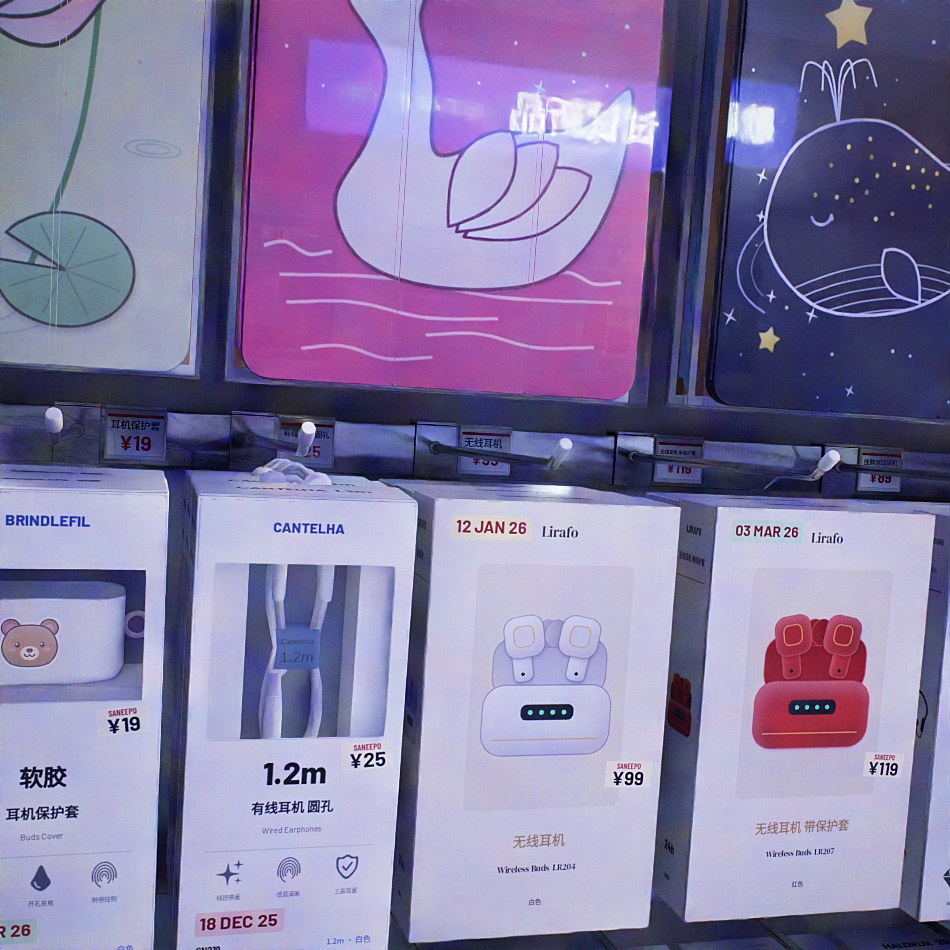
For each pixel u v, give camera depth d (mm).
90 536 430
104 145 487
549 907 507
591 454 726
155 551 437
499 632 490
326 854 469
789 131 569
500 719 493
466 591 484
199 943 460
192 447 662
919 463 790
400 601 463
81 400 666
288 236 510
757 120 564
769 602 522
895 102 583
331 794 466
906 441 812
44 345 488
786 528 521
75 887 448
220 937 462
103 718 441
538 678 496
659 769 515
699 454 743
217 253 679
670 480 740
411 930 491
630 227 551
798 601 526
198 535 439
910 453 787
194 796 452
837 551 529
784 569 523
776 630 525
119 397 671
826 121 574
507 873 500
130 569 436
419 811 487
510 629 491
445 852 492
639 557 504
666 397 761
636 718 510
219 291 681
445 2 518
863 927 836
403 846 506
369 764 469
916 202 592
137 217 493
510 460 553
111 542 432
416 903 491
